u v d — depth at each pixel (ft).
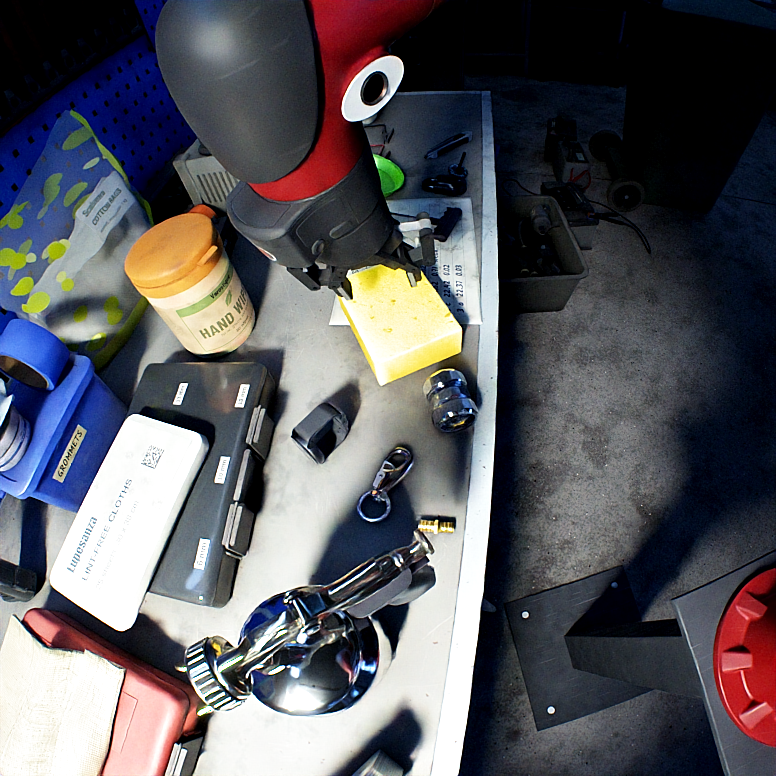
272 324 2.036
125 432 1.492
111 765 0.919
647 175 5.837
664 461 4.164
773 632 0.986
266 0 0.451
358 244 1.042
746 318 4.946
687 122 4.849
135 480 1.376
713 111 4.561
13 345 1.312
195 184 2.373
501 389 4.957
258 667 0.636
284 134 0.612
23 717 0.940
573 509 4.086
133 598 1.168
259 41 0.474
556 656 3.331
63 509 1.645
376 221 1.020
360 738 1.085
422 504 1.479
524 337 5.302
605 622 3.407
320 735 1.100
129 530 1.277
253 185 0.788
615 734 2.863
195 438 1.449
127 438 1.476
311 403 1.767
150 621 1.351
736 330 4.873
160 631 1.329
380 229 1.059
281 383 1.842
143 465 1.405
